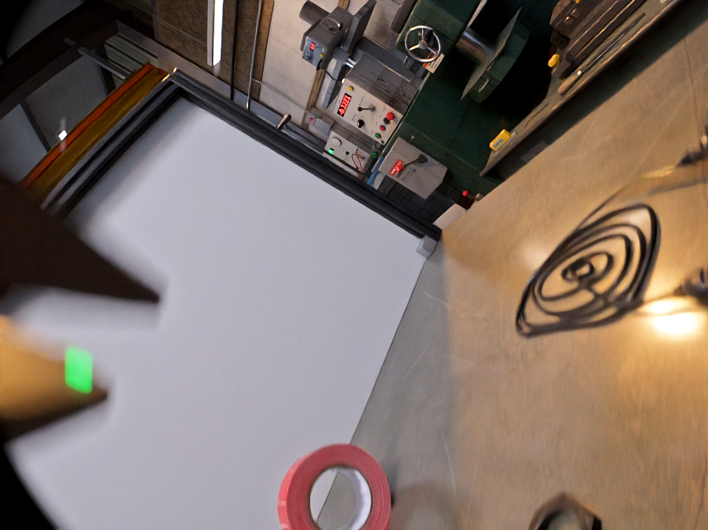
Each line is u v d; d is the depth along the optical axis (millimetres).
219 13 2800
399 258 734
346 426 593
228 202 643
